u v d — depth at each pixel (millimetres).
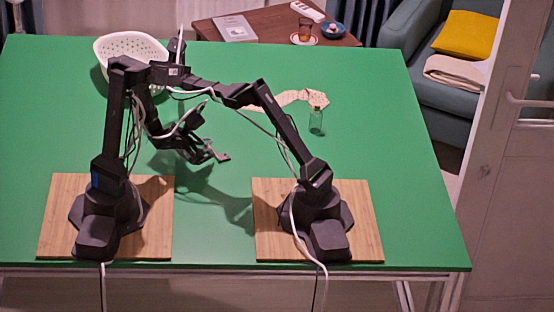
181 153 2615
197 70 3093
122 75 2233
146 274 2374
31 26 4054
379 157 2791
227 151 2746
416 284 3400
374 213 2576
